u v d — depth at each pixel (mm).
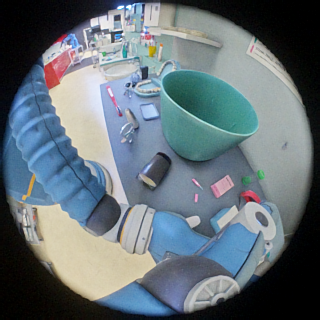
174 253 119
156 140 445
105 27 3002
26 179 273
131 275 713
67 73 2440
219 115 395
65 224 847
